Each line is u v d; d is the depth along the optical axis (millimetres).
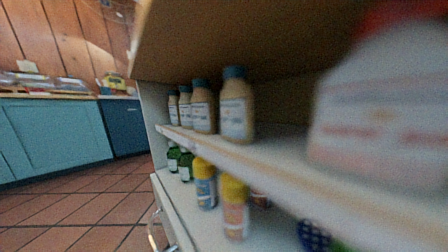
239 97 165
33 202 645
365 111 78
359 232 59
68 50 1131
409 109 66
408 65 64
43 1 1006
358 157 85
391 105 70
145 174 898
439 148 64
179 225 244
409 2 61
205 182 239
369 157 81
